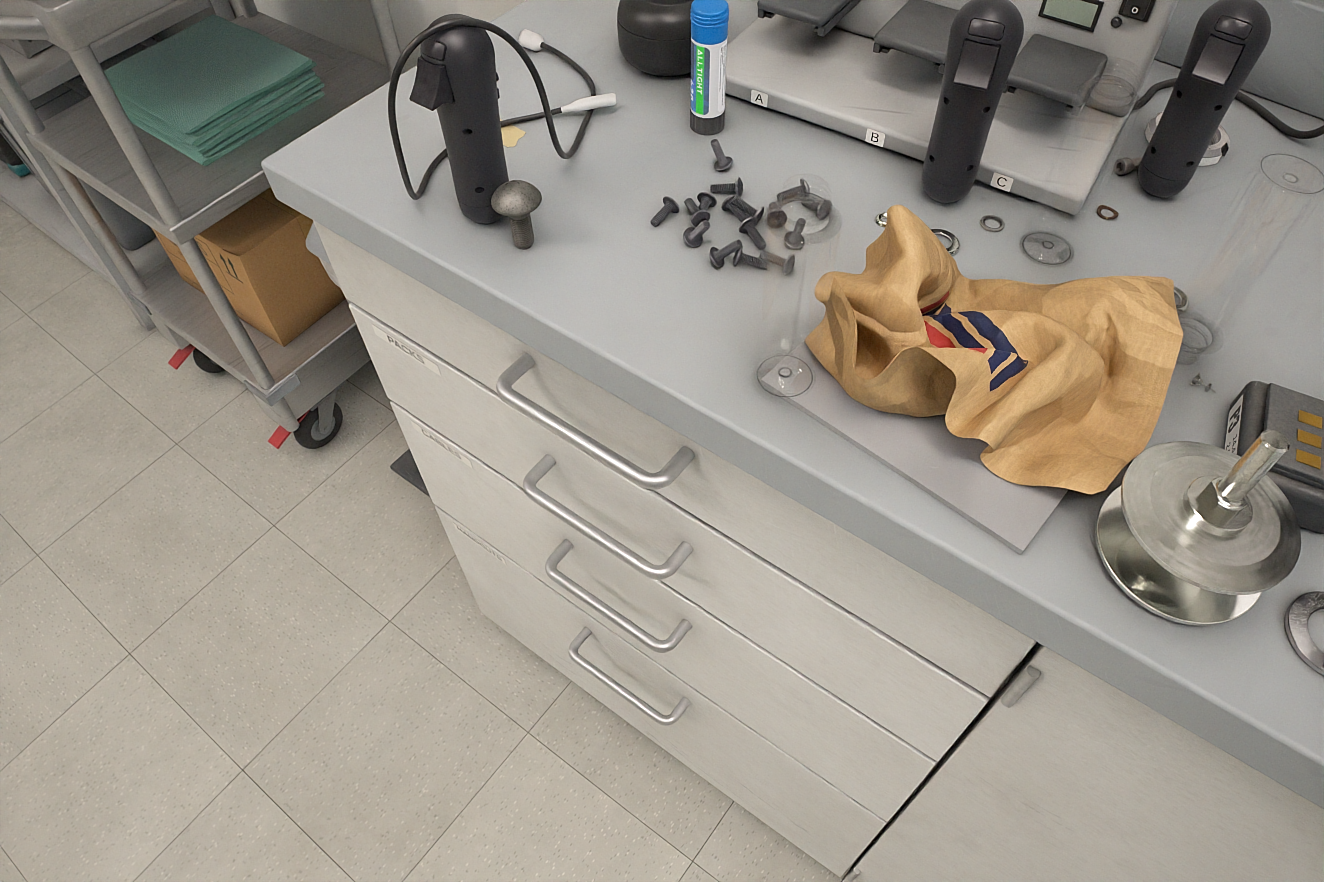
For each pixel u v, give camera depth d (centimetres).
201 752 127.3
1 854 118.0
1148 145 57.4
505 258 55.9
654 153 62.5
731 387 49.2
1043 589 41.4
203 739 128.5
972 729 59.2
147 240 179.0
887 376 42.1
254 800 123.2
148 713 130.9
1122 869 58.6
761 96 64.4
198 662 136.0
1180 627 40.0
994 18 48.0
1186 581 37.4
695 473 58.2
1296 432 42.4
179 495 155.3
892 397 44.6
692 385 49.3
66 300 186.8
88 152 122.1
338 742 128.3
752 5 75.6
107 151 122.1
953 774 65.1
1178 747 45.3
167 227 111.3
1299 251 55.8
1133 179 60.4
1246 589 36.8
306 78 125.8
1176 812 49.6
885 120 61.3
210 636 138.7
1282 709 37.5
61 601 142.5
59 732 129.0
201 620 140.4
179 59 124.6
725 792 111.2
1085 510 44.0
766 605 65.2
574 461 69.2
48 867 117.1
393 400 87.1
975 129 53.2
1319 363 49.9
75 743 128.0
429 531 150.3
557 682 133.8
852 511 45.8
